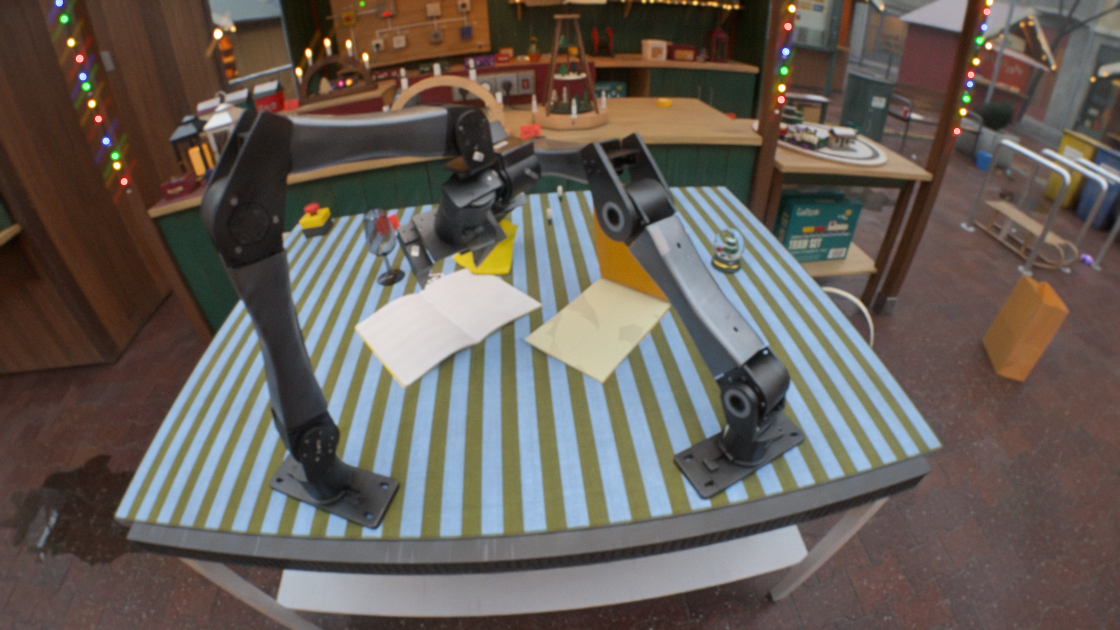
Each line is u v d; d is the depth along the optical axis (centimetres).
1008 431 130.6
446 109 42.8
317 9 253.5
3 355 166.2
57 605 83.4
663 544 49.6
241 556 46.1
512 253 98.6
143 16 182.0
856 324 189.1
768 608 99.6
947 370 160.9
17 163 115.8
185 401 65.6
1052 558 87.8
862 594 97.3
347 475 53.1
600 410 63.9
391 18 265.6
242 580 69.7
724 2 266.7
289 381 40.5
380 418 63.5
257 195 30.9
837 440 56.5
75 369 179.8
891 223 172.0
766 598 101.9
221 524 48.0
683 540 49.7
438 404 65.6
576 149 54.8
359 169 127.6
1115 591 71.1
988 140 419.1
